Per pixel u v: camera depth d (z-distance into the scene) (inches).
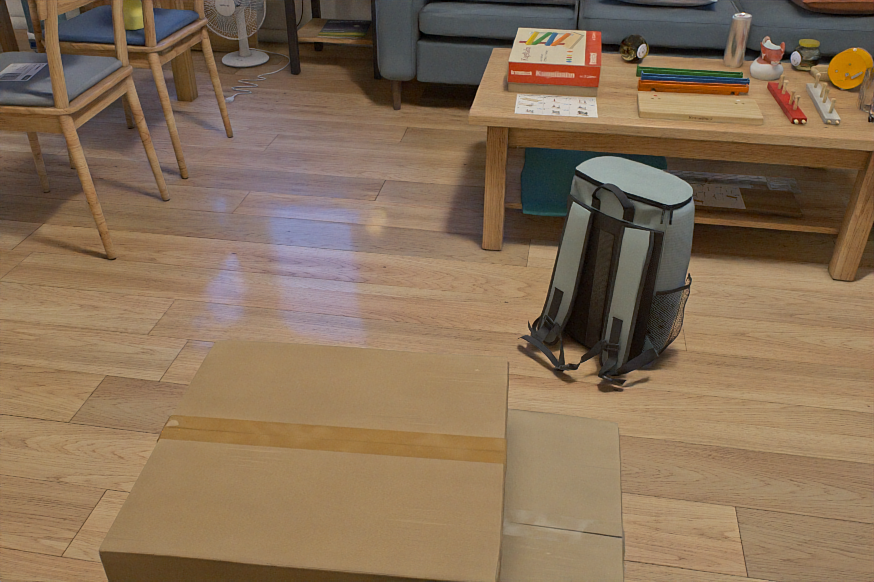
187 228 95.49
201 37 110.05
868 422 67.46
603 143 82.83
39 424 67.08
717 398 69.98
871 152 78.33
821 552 56.30
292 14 137.06
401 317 80.16
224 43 153.17
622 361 70.25
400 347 76.02
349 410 44.64
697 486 61.42
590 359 74.54
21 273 86.94
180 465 41.06
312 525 37.86
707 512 59.28
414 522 38.06
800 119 78.78
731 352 75.49
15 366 73.49
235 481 40.16
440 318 80.03
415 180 106.65
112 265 88.38
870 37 108.15
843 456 64.13
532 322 79.48
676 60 96.10
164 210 99.35
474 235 94.19
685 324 79.26
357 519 38.16
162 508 38.67
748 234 94.53
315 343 76.52
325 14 155.53
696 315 80.57
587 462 48.88
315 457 41.64
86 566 55.16
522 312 80.93
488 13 115.75
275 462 41.30
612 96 85.57
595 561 42.80
